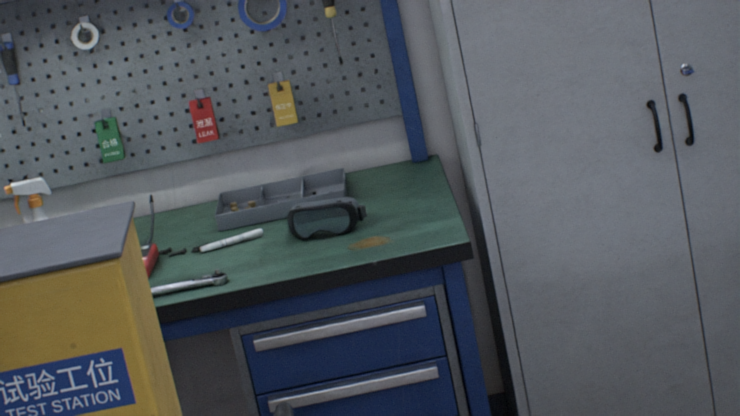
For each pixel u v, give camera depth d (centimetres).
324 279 369.9
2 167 432.8
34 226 158.8
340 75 432.4
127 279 148.8
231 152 439.4
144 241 418.4
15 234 157.4
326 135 439.8
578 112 398.5
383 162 442.4
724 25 395.6
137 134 432.9
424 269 374.3
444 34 397.3
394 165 439.5
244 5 421.3
